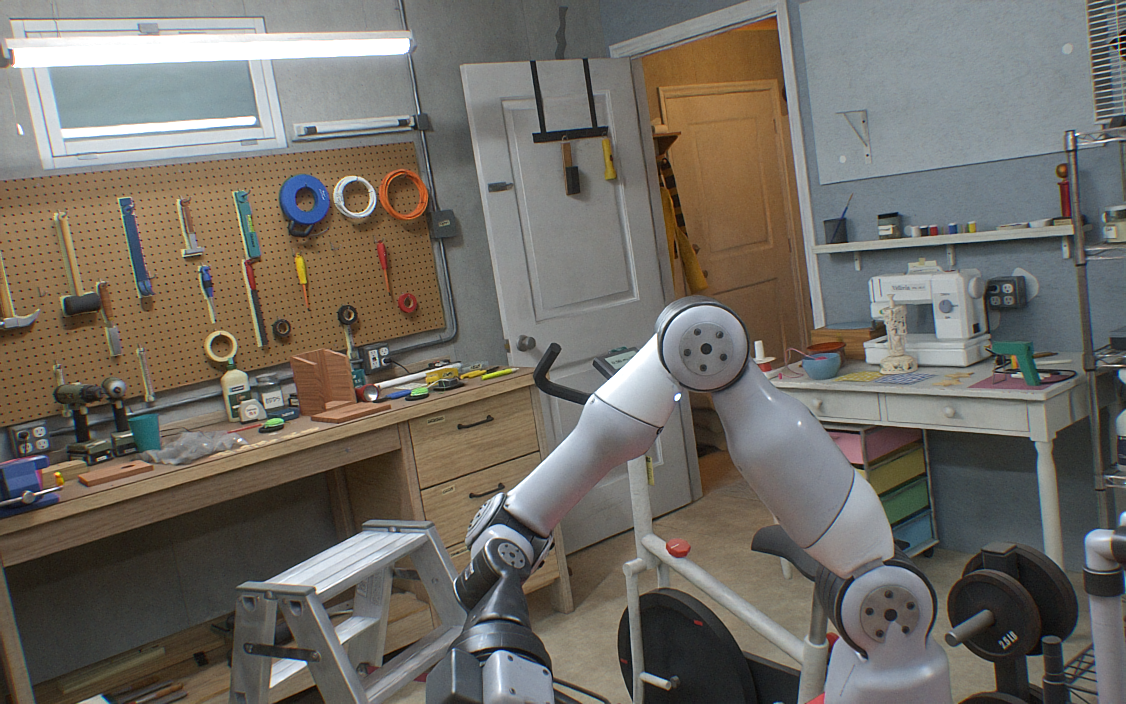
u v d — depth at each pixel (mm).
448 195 4190
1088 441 3367
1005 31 3287
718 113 6310
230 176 3609
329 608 3459
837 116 3824
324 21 3846
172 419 3520
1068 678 1497
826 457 742
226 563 3642
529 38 4432
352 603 3511
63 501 2704
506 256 4192
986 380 3117
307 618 2110
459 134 4219
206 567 3599
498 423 3599
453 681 608
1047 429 2917
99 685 3127
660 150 5992
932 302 3427
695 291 5850
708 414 5830
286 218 3739
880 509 757
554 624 3728
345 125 3833
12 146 3207
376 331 3969
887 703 748
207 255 3563
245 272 3647
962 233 3492
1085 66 3125
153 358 3456
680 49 6102
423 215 4091
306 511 3826
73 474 2979
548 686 630
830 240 3976
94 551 3371
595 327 4489
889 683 747
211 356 3539
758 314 6563
